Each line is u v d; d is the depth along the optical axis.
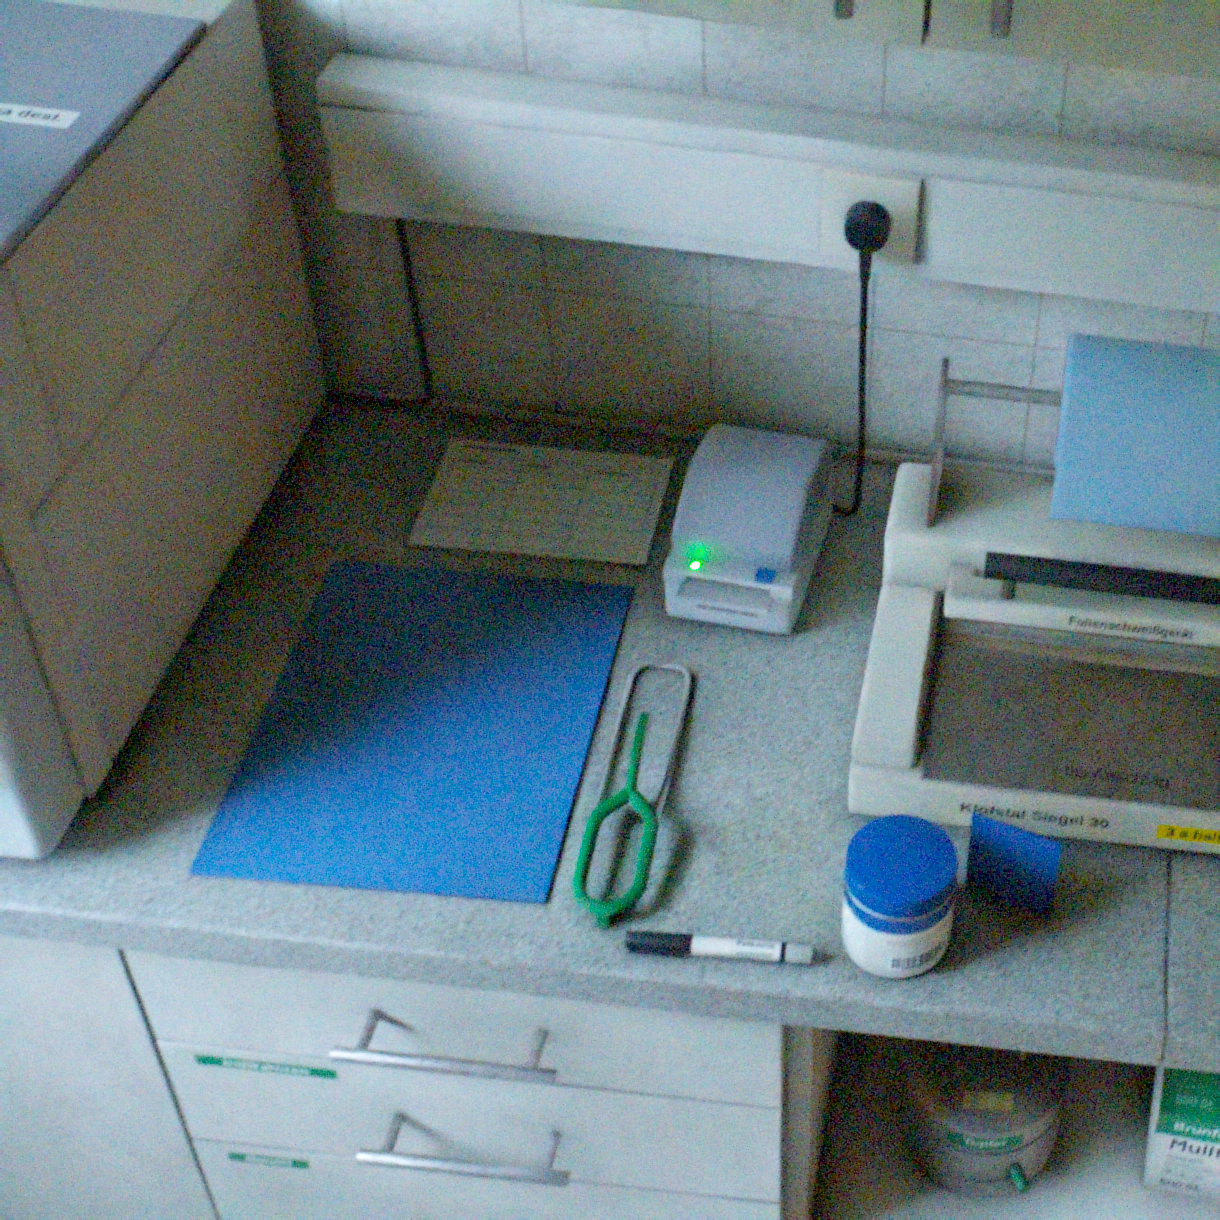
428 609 1.593
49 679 1.312
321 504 1.684
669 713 1.535
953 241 1.579
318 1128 1.542
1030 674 1.521
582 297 1.711
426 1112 1.515
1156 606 1.498
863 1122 1.749
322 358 1.776
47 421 1.266
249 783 1.436
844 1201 1.688
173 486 1.467
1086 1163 1.739
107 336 1.335
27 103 1.322
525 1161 1.554
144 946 1.358
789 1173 1.577
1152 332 1.695
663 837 1.439
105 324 1.331
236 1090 1.513
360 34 1.556
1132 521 1.487
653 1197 1.578
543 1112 1.504
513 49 1.555
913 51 1.533
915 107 1.566
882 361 1.736
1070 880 1.445
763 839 1.446
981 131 1.566
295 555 1.632
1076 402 1.437
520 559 1.655
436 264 1.699
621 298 1.709
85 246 1.291
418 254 1.693
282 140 1.626
